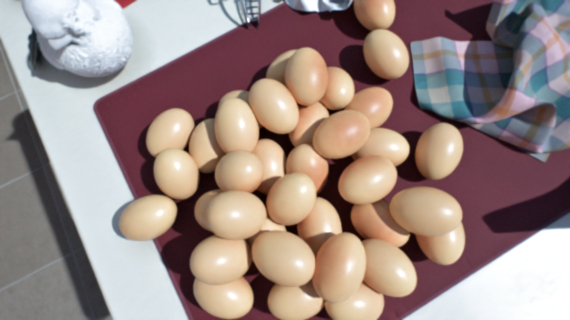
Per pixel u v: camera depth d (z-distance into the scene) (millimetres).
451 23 407
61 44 334
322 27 414
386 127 376
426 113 378
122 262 352
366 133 313
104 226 363
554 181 351
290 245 273
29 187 1167
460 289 330
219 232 272
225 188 303
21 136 1220
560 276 329
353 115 311
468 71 382
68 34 332
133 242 357
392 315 324
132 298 342
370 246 296
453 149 322
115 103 400
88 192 374
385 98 345
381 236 309
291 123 322
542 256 335
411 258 337
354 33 410
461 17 408
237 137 312
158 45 421
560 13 380
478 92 371
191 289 340
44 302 1063
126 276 348
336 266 267
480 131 369
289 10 423
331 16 418
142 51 420
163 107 395
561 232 340
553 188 349
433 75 385
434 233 282
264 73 401
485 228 342
